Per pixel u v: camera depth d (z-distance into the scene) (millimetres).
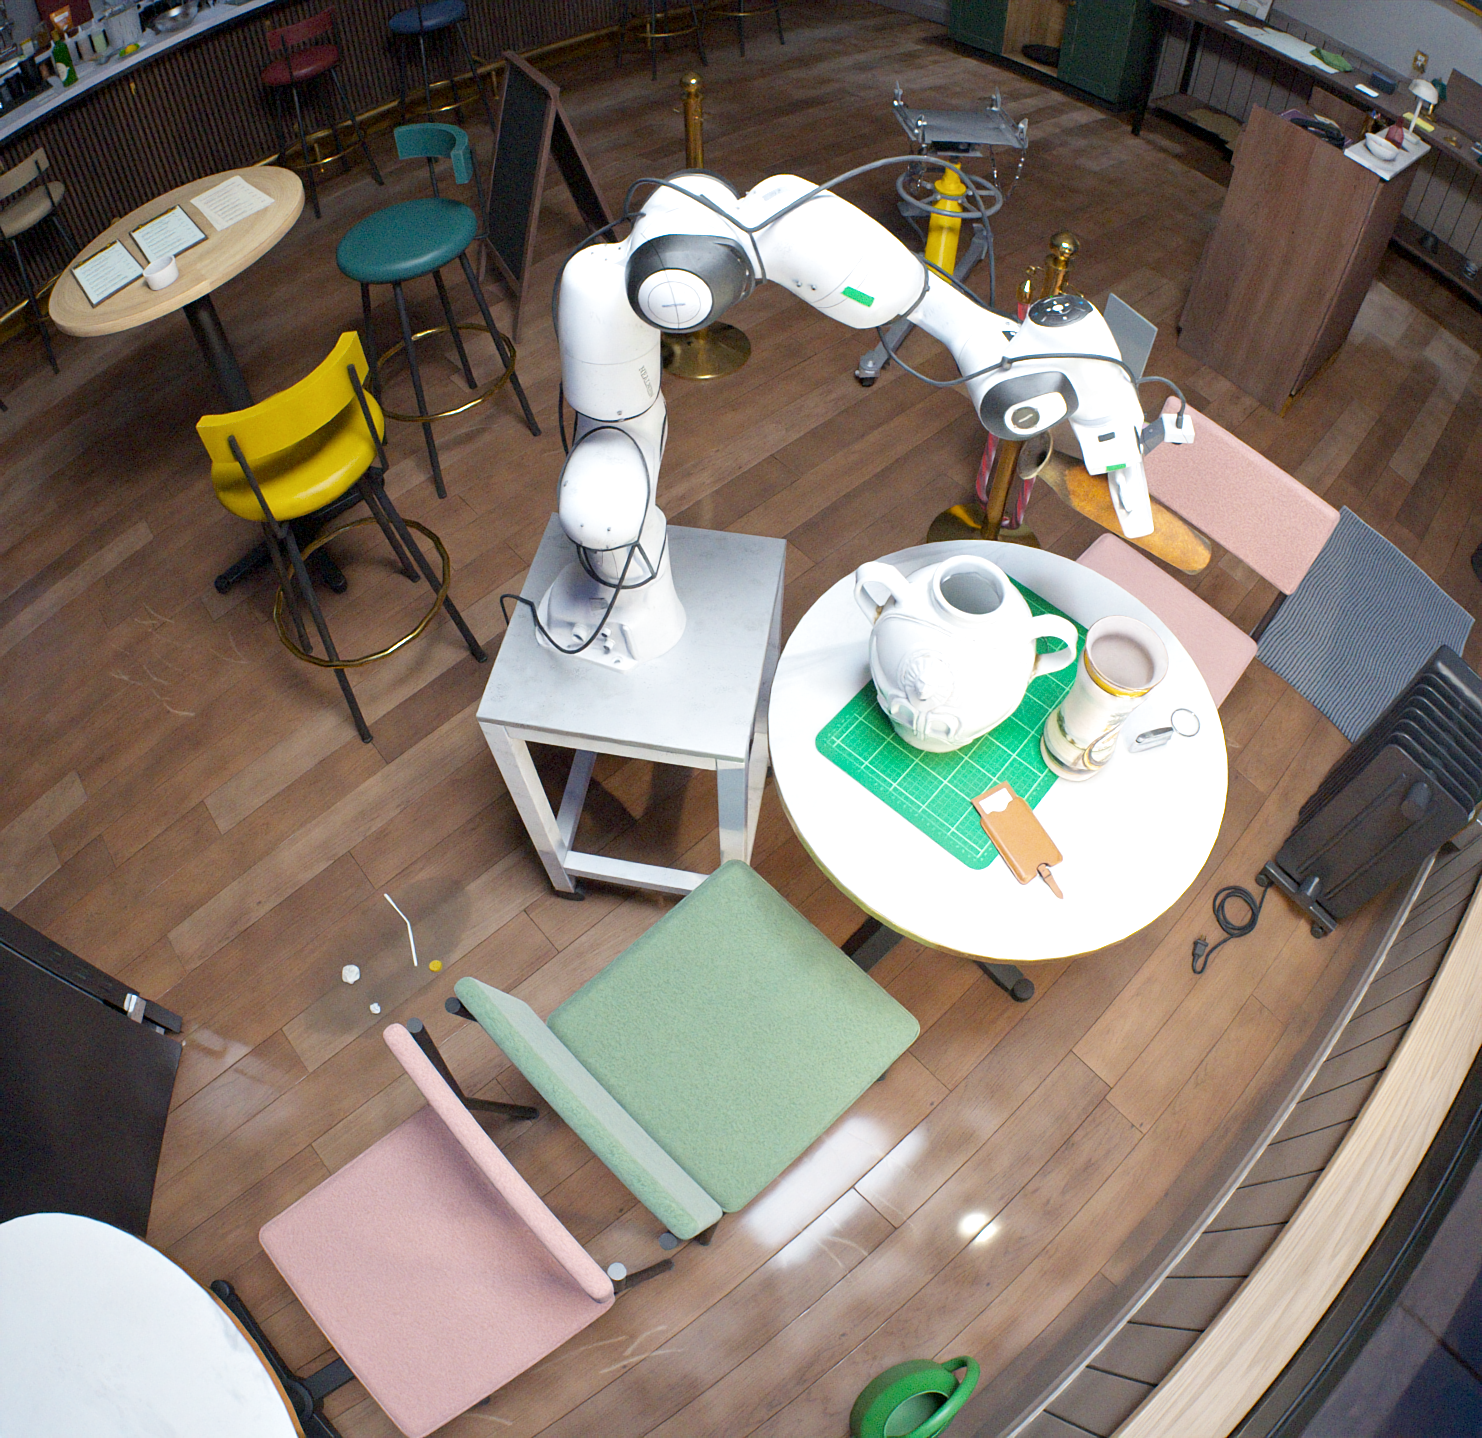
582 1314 1156
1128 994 1846
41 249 3235
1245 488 1603
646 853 2046
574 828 1871
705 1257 1589
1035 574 1487
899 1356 1467
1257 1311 1000
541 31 4341
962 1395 1201
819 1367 1462
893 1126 1724
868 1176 1671
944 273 999
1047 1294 1516
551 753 2179
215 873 2007
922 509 2573
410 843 2057
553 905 1982
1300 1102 1538
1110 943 1163
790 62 4494
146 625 2407
